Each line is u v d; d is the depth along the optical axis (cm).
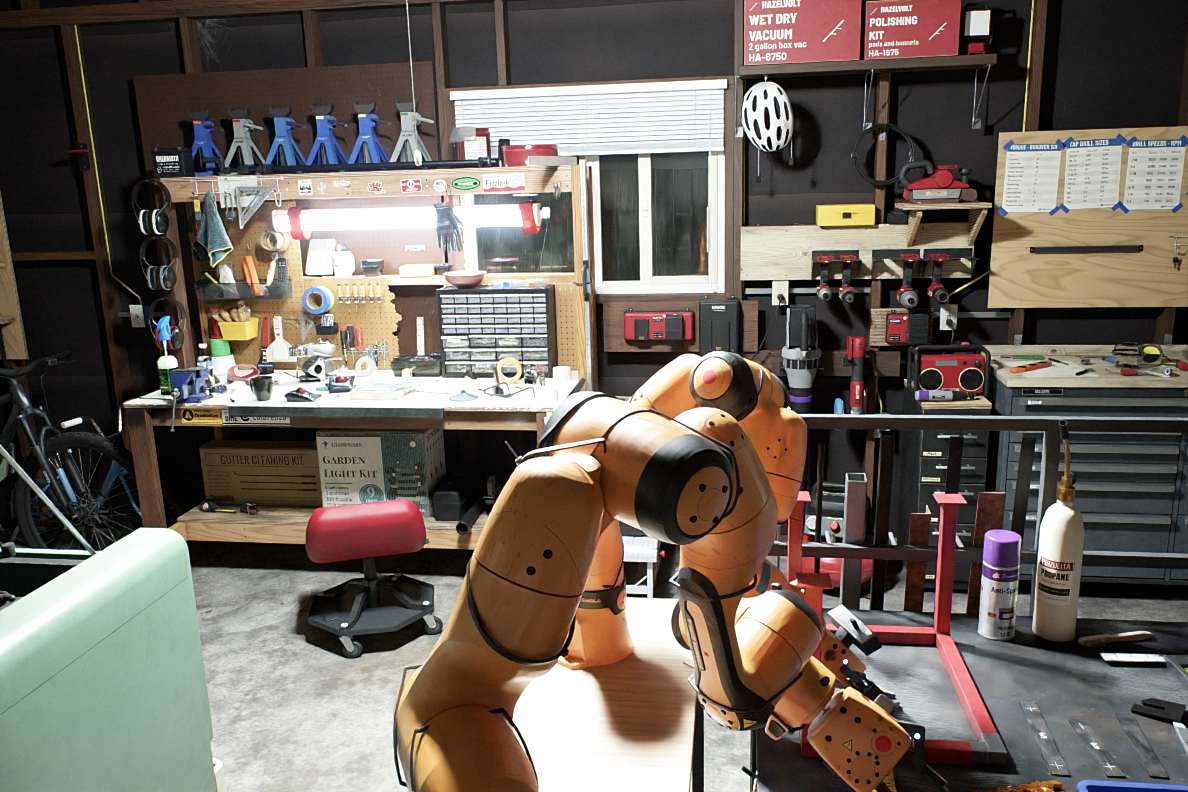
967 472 386.5
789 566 178.3
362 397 391.5
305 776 291.9
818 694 121.1
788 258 421.1
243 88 442.0
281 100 440.6
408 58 436.6
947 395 382.4
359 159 429.8
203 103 446.6
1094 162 393.9
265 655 367.5
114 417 503.7
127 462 417.7
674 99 413.0
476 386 405.1
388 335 446.8
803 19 381.4
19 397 421.5
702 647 108.7
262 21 442.9
